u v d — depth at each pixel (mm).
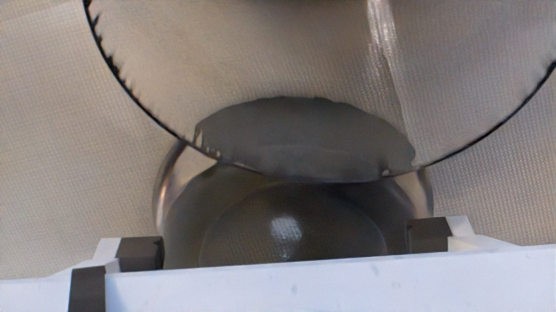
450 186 369
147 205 361
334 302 217
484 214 377
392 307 214
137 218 363
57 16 320
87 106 338
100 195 357
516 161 366
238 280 227
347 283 225
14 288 224
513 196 374
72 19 321
